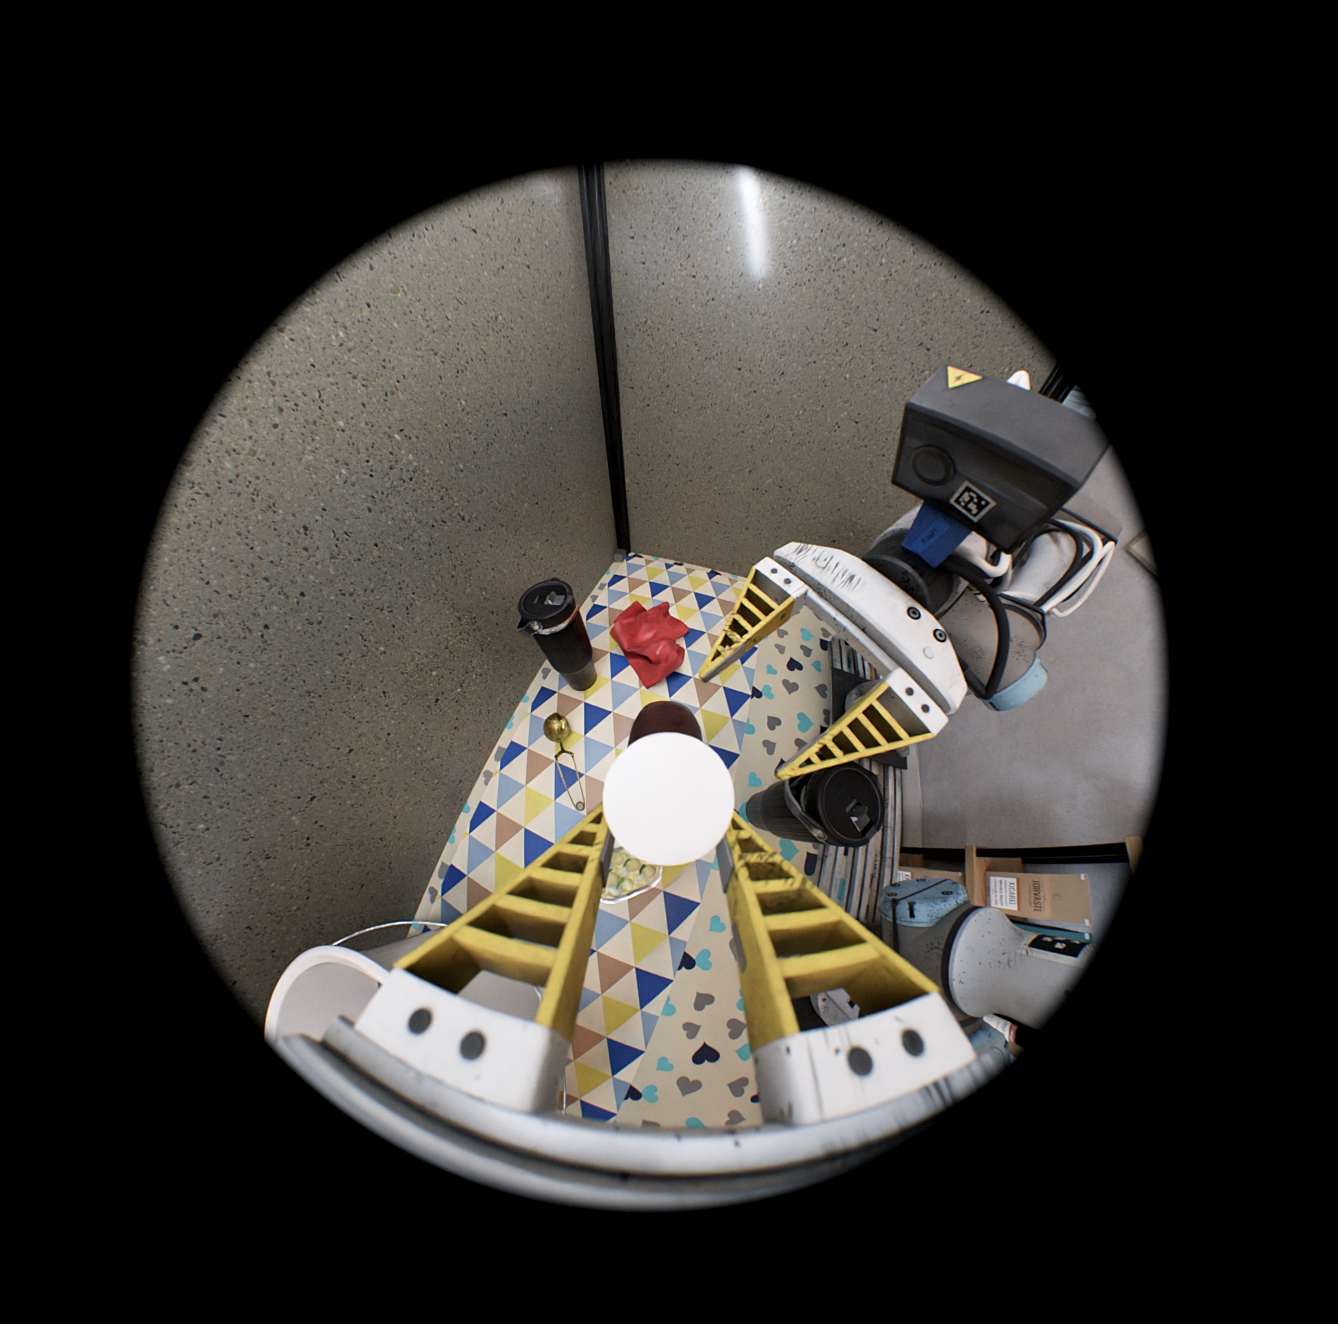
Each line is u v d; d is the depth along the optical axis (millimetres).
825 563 122
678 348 271
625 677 501
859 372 211
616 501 558
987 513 52
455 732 333
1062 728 360
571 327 220
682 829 66
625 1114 147
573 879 56
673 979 258
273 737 113
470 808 378
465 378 159
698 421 371
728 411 340
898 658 100
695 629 558
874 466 313
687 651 529
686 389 327
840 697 431
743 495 468
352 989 110
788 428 328
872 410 246
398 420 131
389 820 238
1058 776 342
